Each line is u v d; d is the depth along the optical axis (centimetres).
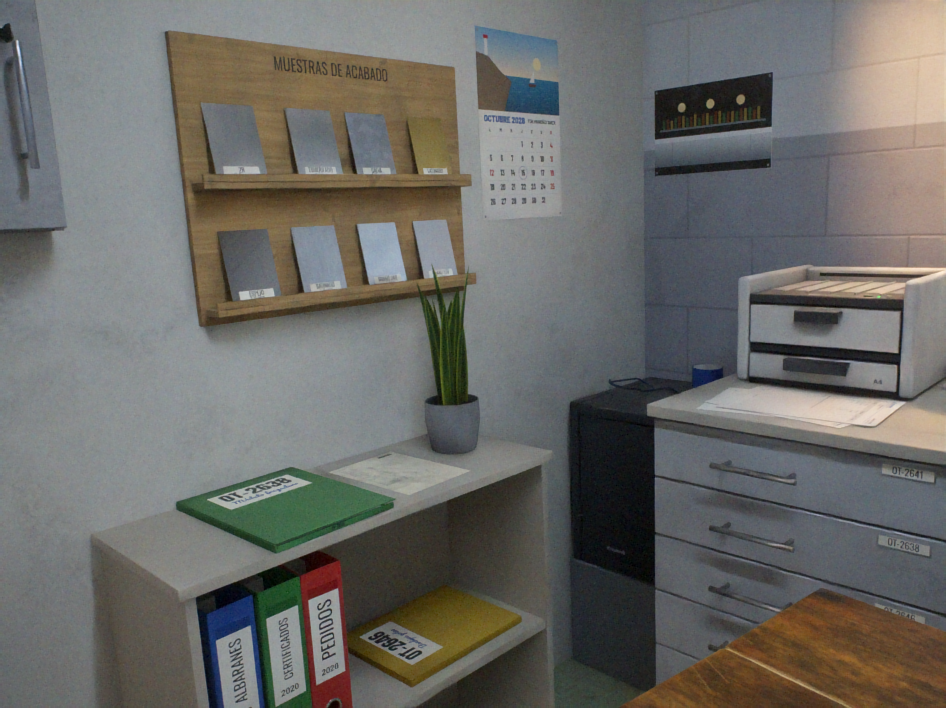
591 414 217.2
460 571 194.8
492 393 203.2
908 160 189.9
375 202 169.2
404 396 182.4
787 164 210.0
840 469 140.8
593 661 231.7
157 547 128.7
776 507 150.5
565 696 220.0
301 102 154.2
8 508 126.4
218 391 149.8
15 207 115.7
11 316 123.9
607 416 213.5
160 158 137.7
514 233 202.8
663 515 168.9
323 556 139.0
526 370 211.6
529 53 199.6
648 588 213.1
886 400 158.5
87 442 133.9
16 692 130.1
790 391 169.4
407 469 162.3
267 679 127.9
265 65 148.1
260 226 150.8
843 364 162.4
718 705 83.7
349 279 166.5
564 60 209.6
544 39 203.0
